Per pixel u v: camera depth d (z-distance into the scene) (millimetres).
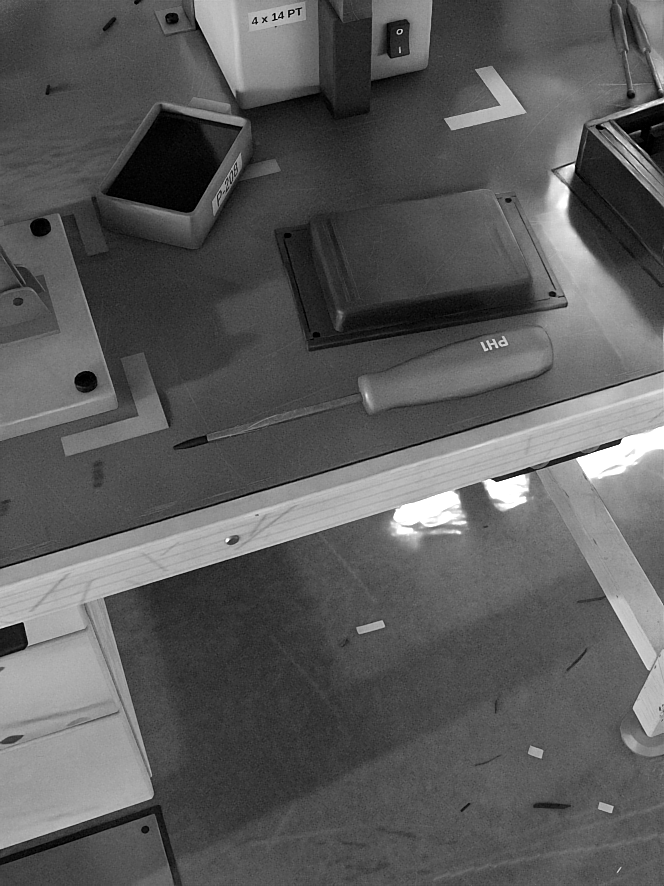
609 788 1260
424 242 609
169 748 1292
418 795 1258
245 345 590
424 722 1309
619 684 1334
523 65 730
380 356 584
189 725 1309
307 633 1377
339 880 1204
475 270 597
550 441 570
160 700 1327
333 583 1418
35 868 1211
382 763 1280
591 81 719
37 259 611
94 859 1217
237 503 531
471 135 688
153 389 572
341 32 640
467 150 680
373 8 668
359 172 669
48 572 511
